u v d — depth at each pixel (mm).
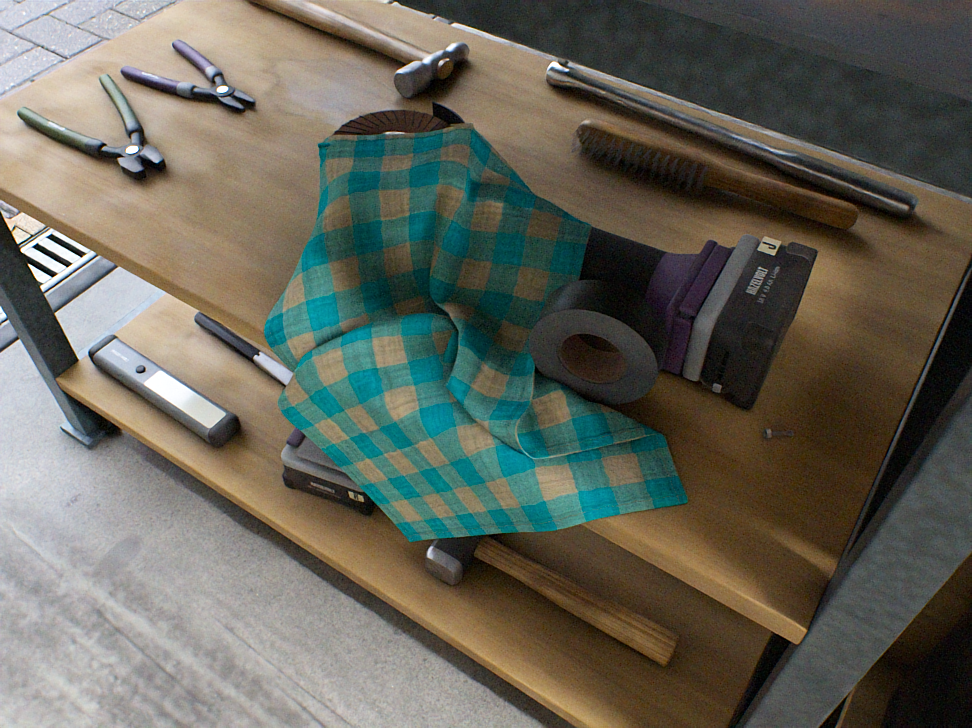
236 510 1160
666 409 642
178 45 955
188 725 979
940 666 737
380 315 699
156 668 1021
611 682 871
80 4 2061
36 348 1084
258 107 896
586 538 977
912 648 860
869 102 303
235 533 1138
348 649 1037
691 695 863
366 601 1077
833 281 731
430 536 745
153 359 1148
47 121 855
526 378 641
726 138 839
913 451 645
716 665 883
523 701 997
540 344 620
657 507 586
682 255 662
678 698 861
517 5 359
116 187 810
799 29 291
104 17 2020
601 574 949
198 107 896
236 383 1122
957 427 370
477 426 628
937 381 689
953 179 303
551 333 608
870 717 860
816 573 556
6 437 1237
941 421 399
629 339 583
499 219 689
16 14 2029
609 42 345
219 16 1019
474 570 951
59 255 1490
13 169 827
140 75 915
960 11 300
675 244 761
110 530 1140
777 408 643
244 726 978
